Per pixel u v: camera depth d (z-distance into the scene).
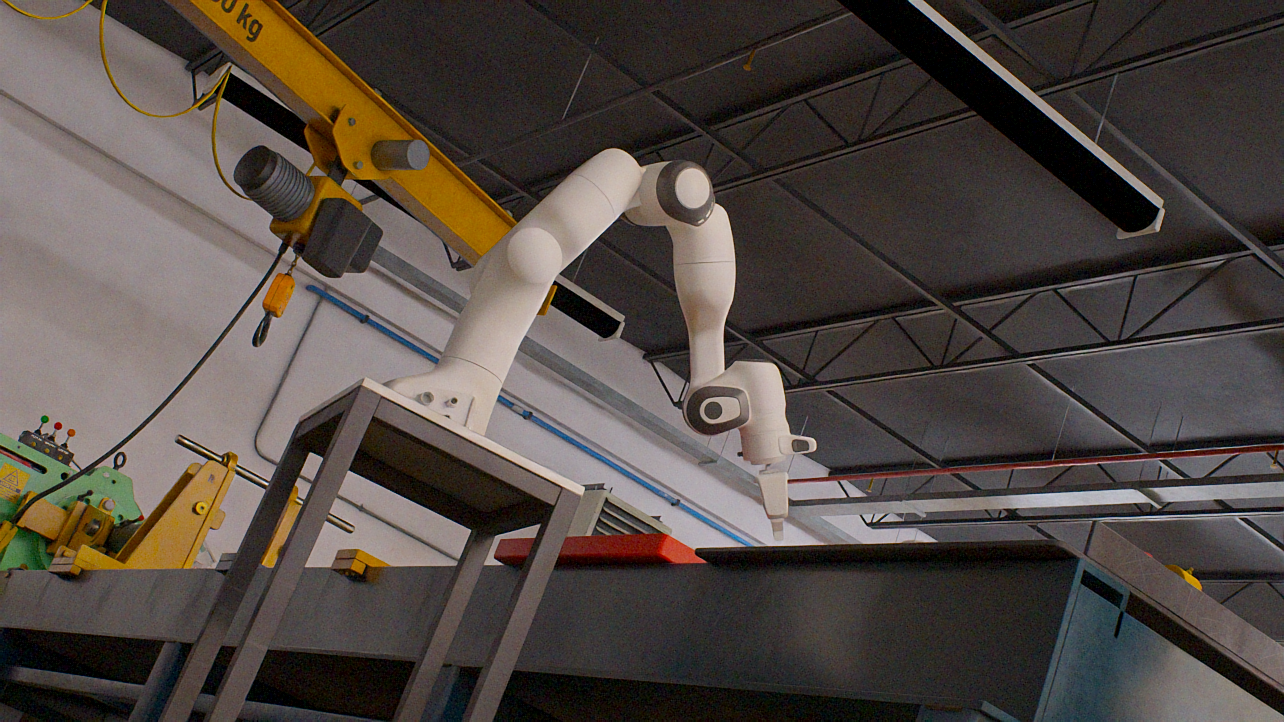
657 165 3.126
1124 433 9.648
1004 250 9.148
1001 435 11.372
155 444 10.396
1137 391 10.028
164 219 10.572
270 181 6.738
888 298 10.171
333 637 3.861
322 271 6.851
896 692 2.378
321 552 10.905
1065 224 8.645
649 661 2.870
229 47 6.683
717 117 9.006
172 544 5.780
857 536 13.225
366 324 11.239
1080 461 9.876
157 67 10.569
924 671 2.356
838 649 2.516
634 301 11.458
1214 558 11.976
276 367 10.869
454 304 11.110
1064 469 11.532
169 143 10.561
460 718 3.170
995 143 8.178
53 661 5.715
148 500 10.338
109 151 10.352
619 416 12.149
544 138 9.830
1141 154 7.133
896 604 2.467
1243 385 9.514
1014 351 9.241
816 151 8.916
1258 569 11.894
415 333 11.343
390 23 9.259
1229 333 8.135
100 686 4.788
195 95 10.203
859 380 10.165
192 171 10.622
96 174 10.370
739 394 3.162
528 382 11.773
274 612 2.539
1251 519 11.104
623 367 12.211
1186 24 6.968
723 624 2.762
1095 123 7.815
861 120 8.500
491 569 3.449
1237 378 9.463
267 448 10.781
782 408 3.190
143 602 4.959
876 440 12.198
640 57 8.673
